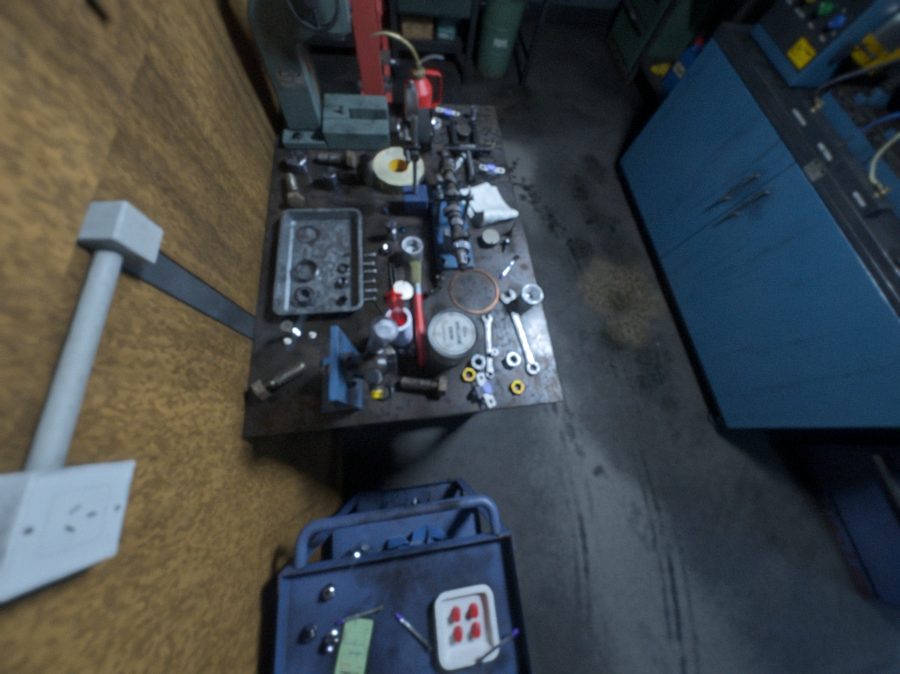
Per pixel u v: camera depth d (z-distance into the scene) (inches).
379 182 28.76
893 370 37.16
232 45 23.08
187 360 16.10
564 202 78.84
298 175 28.67
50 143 9.23
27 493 7.79
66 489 8.67
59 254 9.26
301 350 23.00
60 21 9.74
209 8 20.41
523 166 81.72
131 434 12.62
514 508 52.62
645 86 101.26
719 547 54.13
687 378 65.14
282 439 26.62
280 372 21.39
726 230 55.39
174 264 15.69
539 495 53.79
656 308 70.54
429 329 20.78
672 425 61.08
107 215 11.35
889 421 37.77
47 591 9.41
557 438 57.61
